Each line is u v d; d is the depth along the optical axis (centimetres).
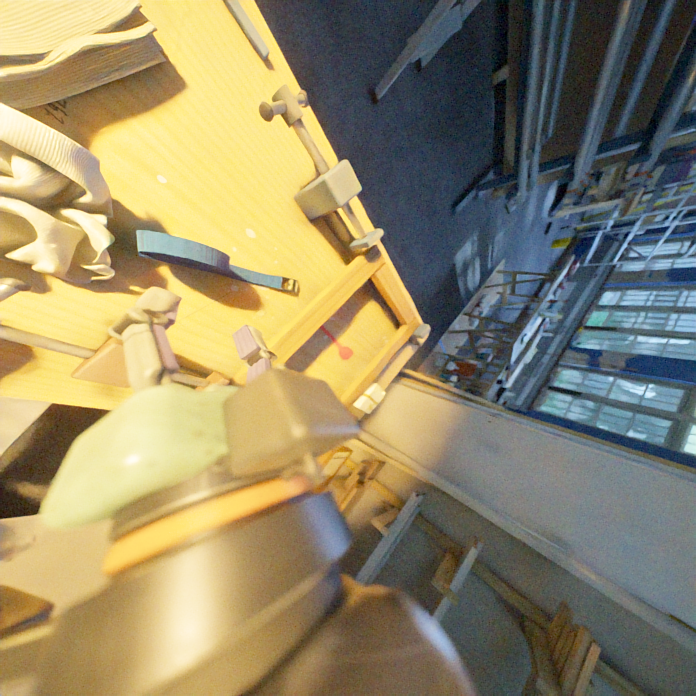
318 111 88.6
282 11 70.8
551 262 566.9
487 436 114.3
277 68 24.2
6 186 14.9
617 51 90.8
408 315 53.2
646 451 323.9
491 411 142.9
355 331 50.9
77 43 15.3
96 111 18.0
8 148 15.0
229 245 27.8
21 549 60.3
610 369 406.8
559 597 94.1
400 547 130.1
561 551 94.2
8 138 13.7
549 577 98.5
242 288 30.9
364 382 52.2
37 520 68.4
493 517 110.2
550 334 384.7
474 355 420.8
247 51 22.2
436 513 132.1
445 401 129.8
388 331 60.1
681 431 327.5
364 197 119.0
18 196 16.2
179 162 22.1
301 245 34.0
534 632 85.8
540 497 99.5
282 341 32.4
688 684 72.4
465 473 122.9
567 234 558.3
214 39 20.5
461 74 129.2
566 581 95.7
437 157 143.4
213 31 20.3
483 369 428.4
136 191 21.0
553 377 454.9
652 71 121.6
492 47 136.8
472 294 284.5
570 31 100.0
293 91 25.9
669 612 75.4
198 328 29.2
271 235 30.6
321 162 25.3
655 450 320.4
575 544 91.7
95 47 16.7
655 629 80.4
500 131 179.0
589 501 88.3
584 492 89.3
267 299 33.9
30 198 16.6
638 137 122.5
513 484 106.8
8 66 14.0
